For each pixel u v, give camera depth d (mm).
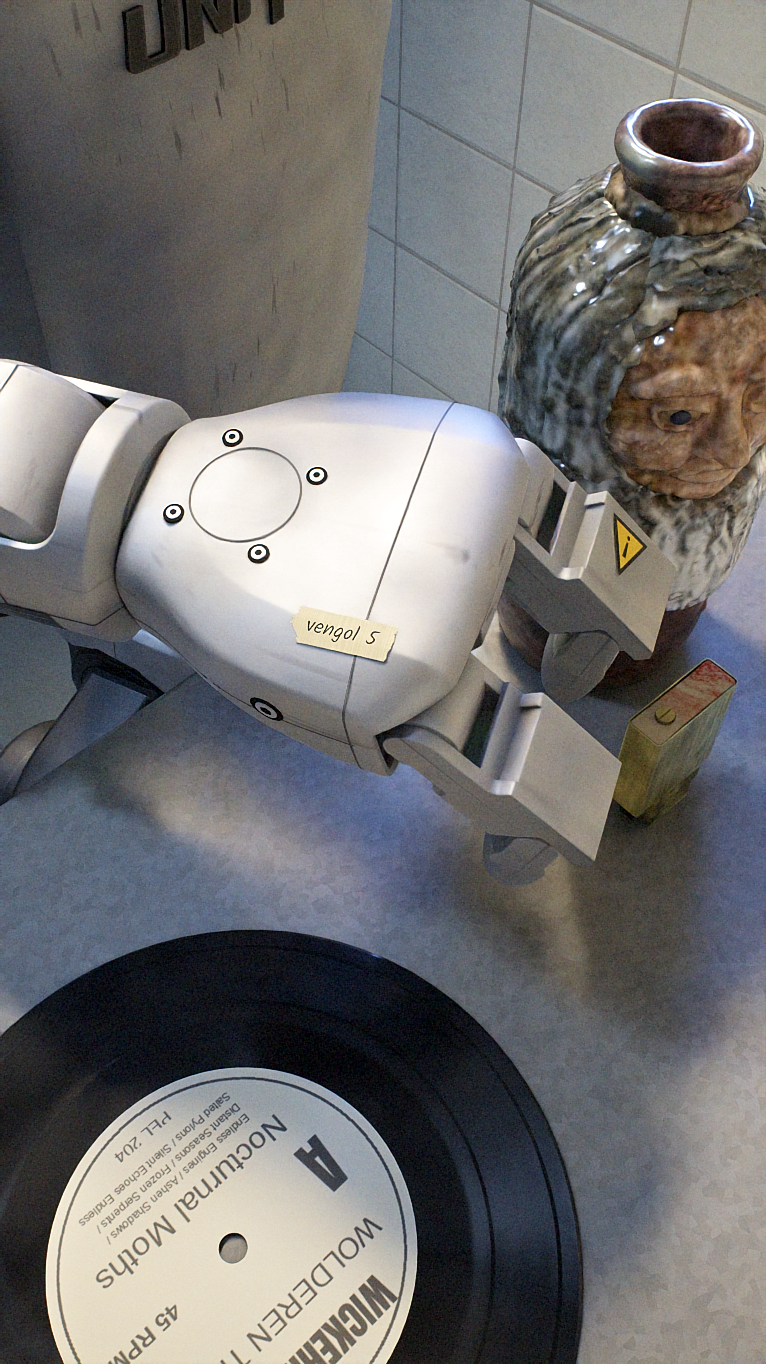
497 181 1186
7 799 640
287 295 484
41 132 362
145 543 285
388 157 1280
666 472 336
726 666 436
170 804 399
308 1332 308
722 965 369
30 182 373
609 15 997
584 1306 314
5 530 290
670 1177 333
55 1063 347
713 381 311
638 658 323
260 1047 350
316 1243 320
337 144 461
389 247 1358
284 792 402
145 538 285
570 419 335
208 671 282
